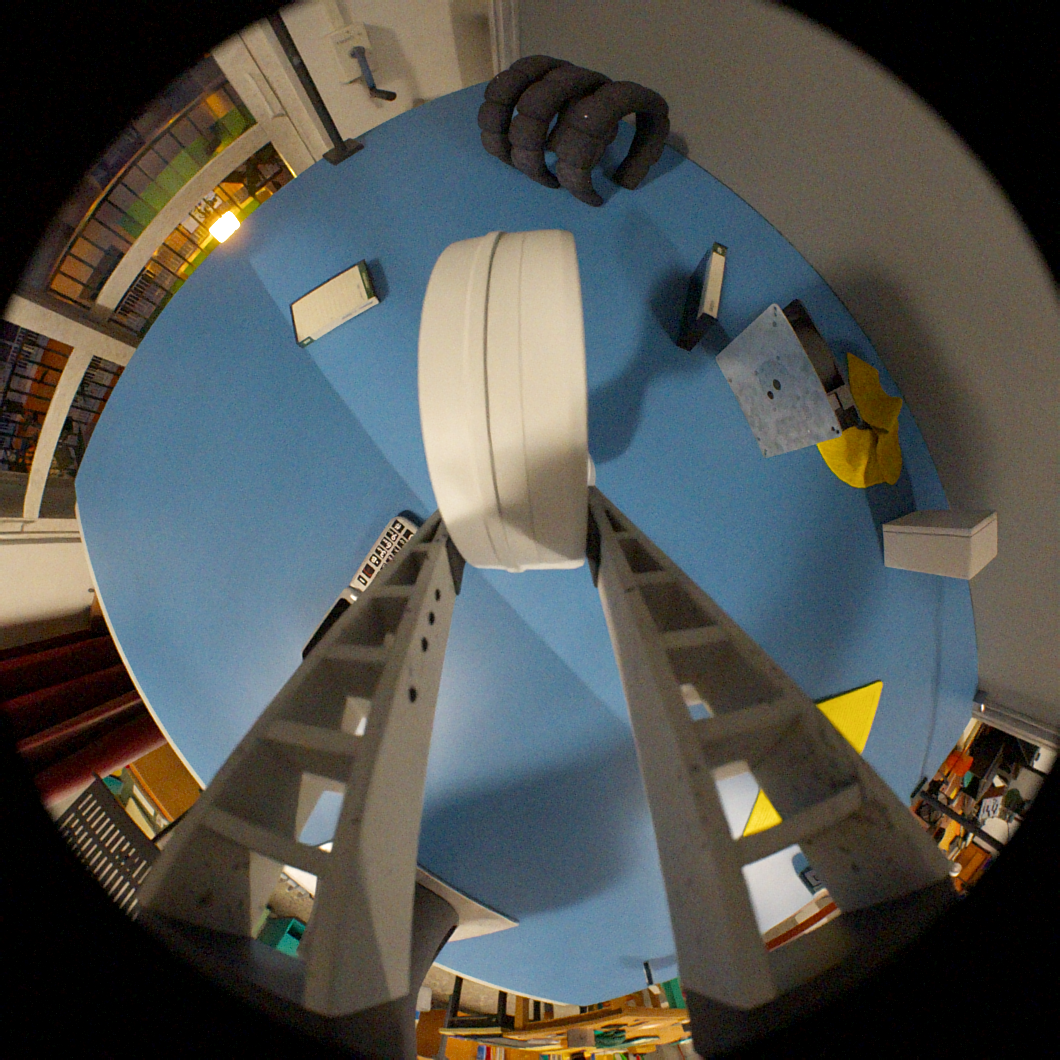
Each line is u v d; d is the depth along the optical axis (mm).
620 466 335
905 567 293
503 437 63
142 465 334
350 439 335
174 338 337
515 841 329
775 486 335
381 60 267
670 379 336
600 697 332
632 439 335
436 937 255
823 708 327
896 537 307
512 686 332
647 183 341
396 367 336
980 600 310
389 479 334
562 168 262
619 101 178
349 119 383
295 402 335
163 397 335
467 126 342
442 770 330
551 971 322
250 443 335
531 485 67
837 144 153
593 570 85
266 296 337
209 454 334
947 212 100
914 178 106
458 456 65
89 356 315
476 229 339
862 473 323
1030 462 148
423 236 338
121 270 278
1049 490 122
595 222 339
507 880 328
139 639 330
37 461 271
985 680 309
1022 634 201
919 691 332
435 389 61
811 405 236
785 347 233
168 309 337
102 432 334
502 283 59
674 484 335
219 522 333
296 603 332
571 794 330
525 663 332
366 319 337
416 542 79
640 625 53
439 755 331
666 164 342
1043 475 129
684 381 336
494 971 322
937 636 333
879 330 311
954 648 333
